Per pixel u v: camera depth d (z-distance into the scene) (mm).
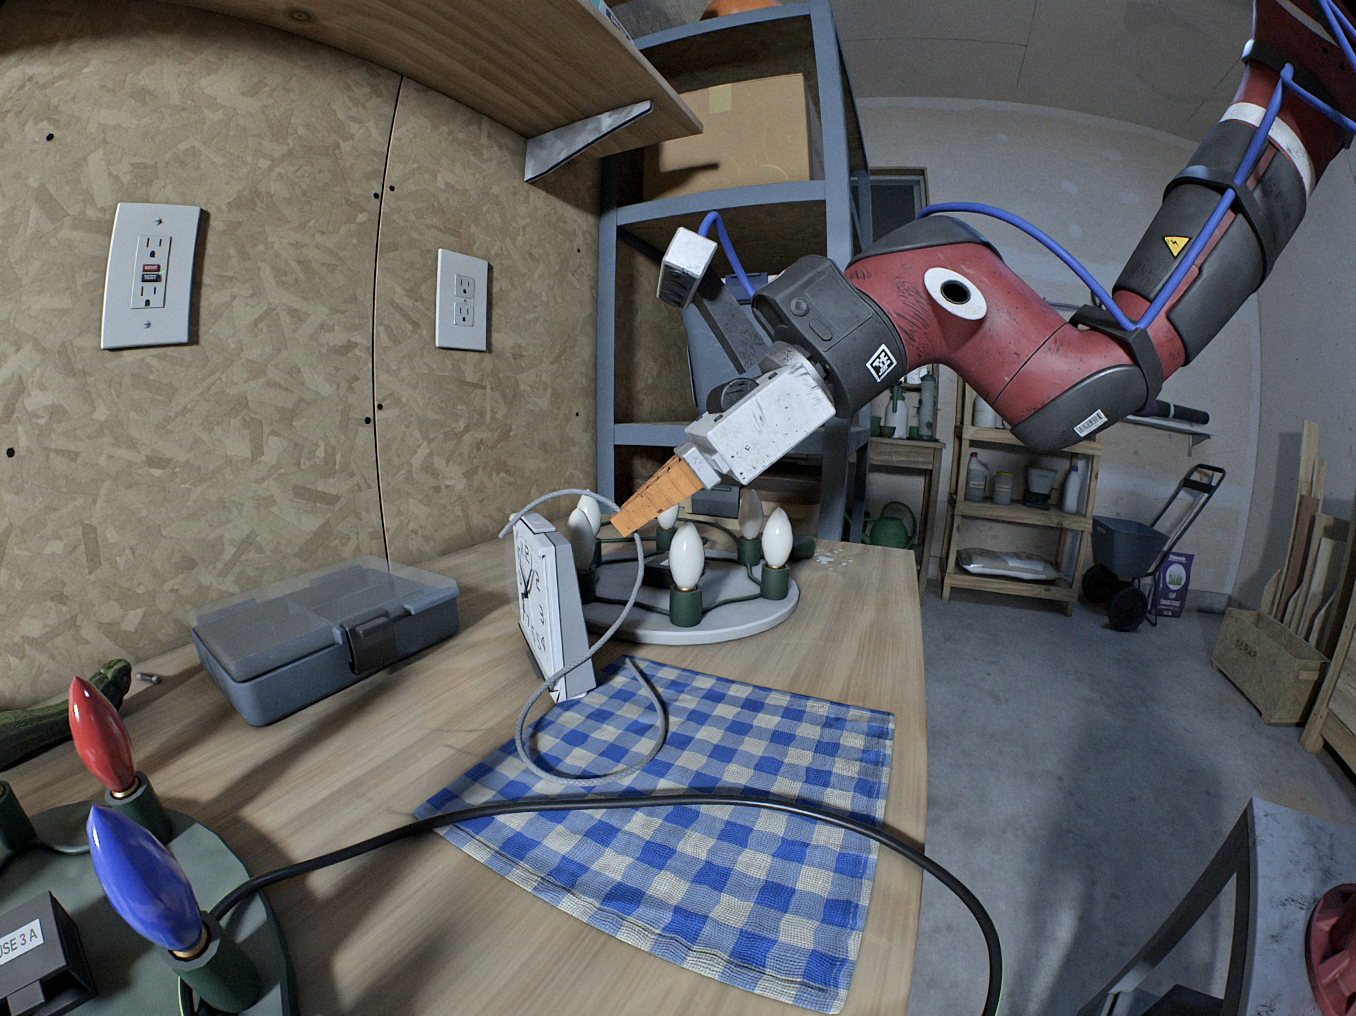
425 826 185
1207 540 1966
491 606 458
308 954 110
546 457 799
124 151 156
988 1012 96
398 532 552
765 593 457
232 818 161
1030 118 1866
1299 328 1082
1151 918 533
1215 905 460
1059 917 645
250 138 267
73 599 208
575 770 241
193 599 323
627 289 947
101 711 104
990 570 2340
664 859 185
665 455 1204
